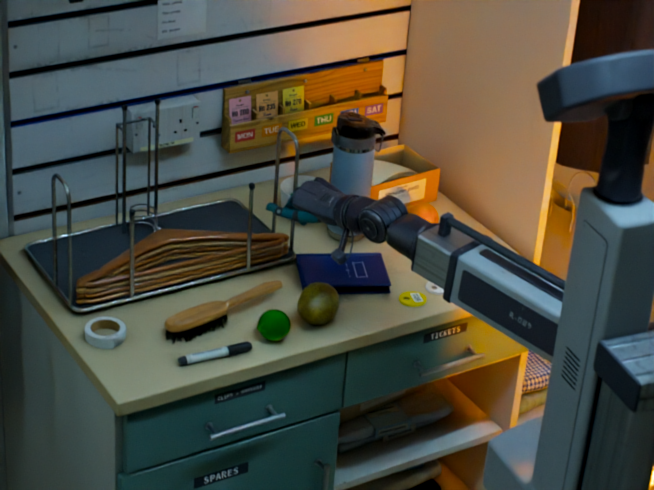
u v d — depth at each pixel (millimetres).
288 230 3119
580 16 3037
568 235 3672
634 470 2130
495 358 3054
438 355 2962
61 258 2944
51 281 2867
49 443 2984
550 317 2469
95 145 3038
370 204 2751
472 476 3371
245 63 3136
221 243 2972
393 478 3311
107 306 2816
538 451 2337
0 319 3092
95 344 2718
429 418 3189
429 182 3233
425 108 3320
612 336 2131
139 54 3001
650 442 2114
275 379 2765
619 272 2077
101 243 3002
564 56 2883
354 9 3217
